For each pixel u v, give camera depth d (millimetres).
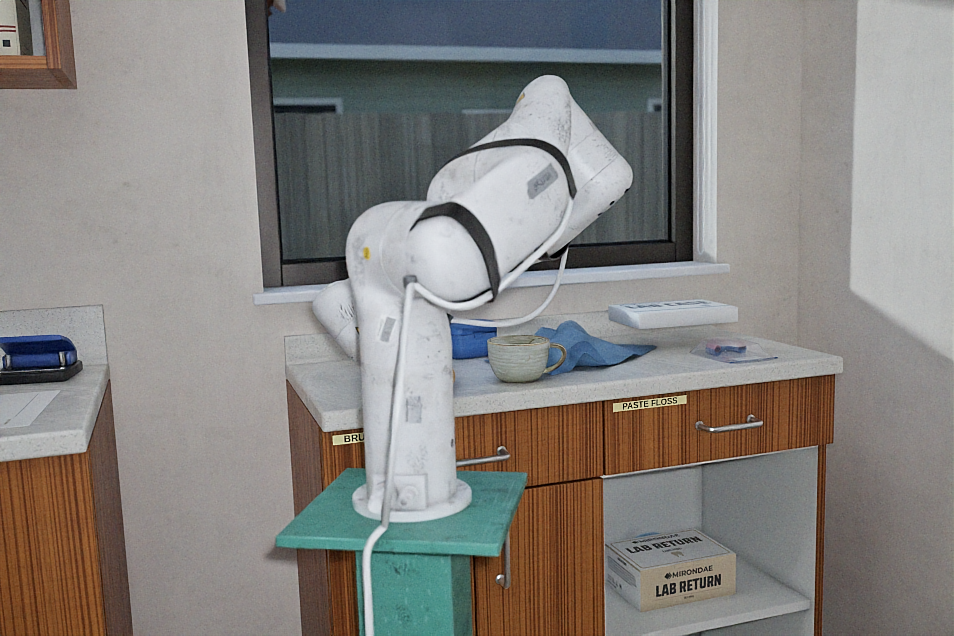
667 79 1980
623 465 1475
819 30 1895
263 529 1704
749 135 1934
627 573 1682
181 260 1598
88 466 1137
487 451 1395
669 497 1976
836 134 1870
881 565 1842
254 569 1708
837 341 1914
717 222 1936
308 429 1431
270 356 1668
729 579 1698
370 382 913
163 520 1643
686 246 2022
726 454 1536
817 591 1662
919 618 1755
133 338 1588
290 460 1704
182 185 1583
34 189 1509
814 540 1650
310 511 943
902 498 1774
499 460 1361
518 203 865
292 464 1683
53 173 1516
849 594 1938
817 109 1919
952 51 1584
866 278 1821
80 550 1145
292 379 1583
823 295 1945
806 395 1574
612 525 1939
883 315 1785
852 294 1862
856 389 1871
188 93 1567
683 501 1989
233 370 1650
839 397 1921
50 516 1129
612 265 1969
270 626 1732
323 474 1323
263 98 1694
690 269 1904
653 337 1827
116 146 1541
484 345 1668
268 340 1663
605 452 1461
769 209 1973
